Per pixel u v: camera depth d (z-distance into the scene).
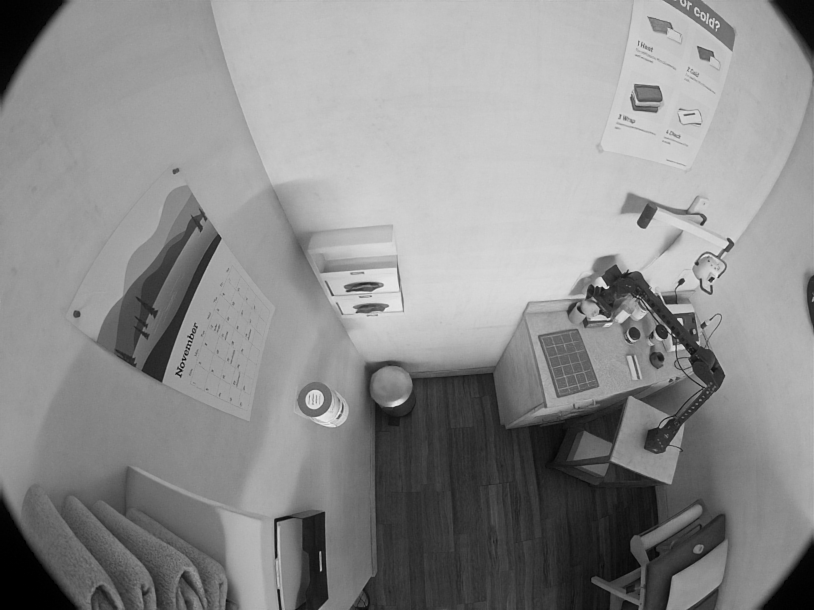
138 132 0.209
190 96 0.293
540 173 0.656
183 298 0.346
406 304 1.161
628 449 0.862
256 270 0.585
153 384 0.264
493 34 0.372
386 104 0.505
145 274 0.265
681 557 0.501
